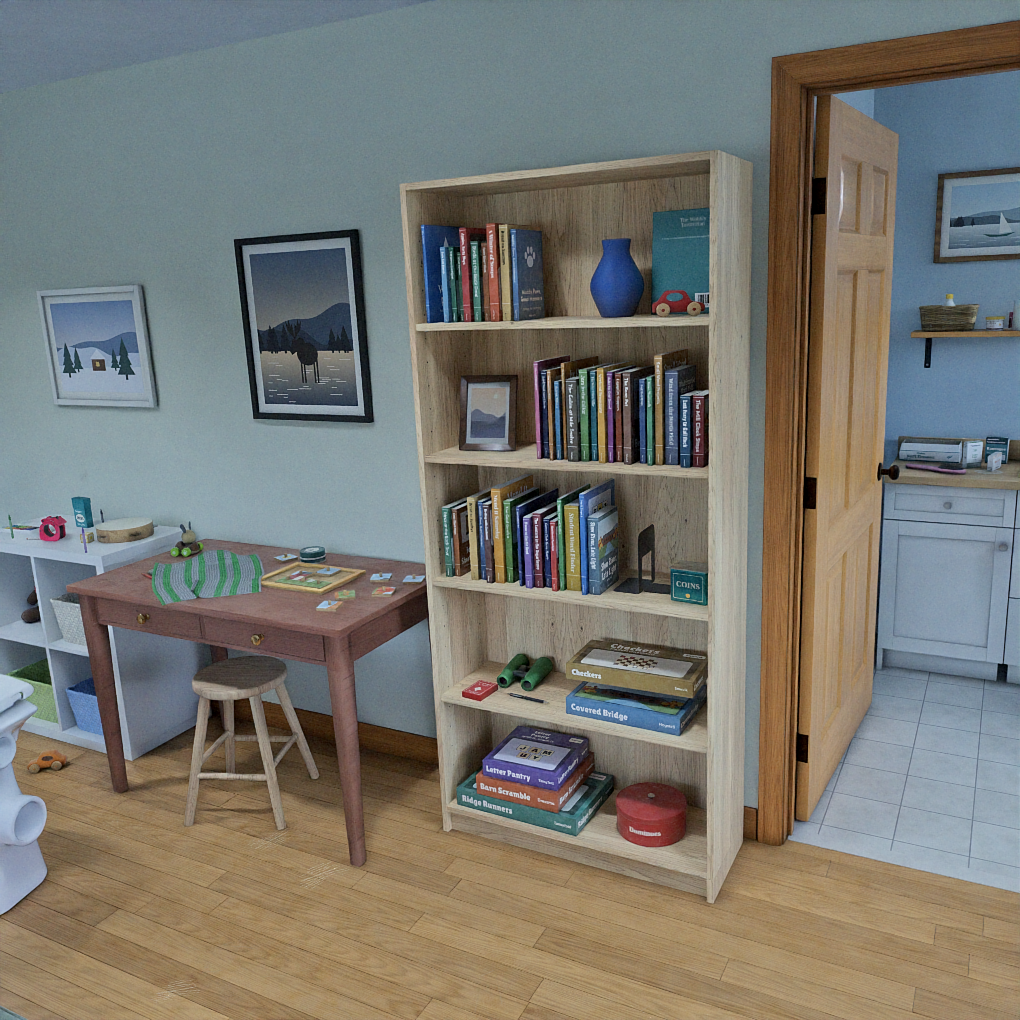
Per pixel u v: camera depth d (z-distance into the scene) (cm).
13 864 257.2
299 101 290.1
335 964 229.7
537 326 232.9
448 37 262.4
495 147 263.2
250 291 314.0
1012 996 210.3
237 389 328.9
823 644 276.5
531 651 289.9
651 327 248.8
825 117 233.8
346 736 258.0
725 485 227.6
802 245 235.3
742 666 256.5
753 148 231.4
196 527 354.2
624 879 257.4
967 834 271.0
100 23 269.4
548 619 284.4
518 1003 214.6
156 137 320.4
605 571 248.2
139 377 348.0
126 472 365.7
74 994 223.5
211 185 313.8
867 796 292.9
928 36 207.5
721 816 247.2
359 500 314.5
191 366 336.7
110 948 238.9
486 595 293.1
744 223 226.3
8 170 358.5
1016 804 285.0
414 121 273.2
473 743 293.7
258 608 267.4
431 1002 216.1
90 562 322.0
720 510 225.1
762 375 242.8
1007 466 368.3
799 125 224.9
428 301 248.6
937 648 370.1
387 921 244.5
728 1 226.6
